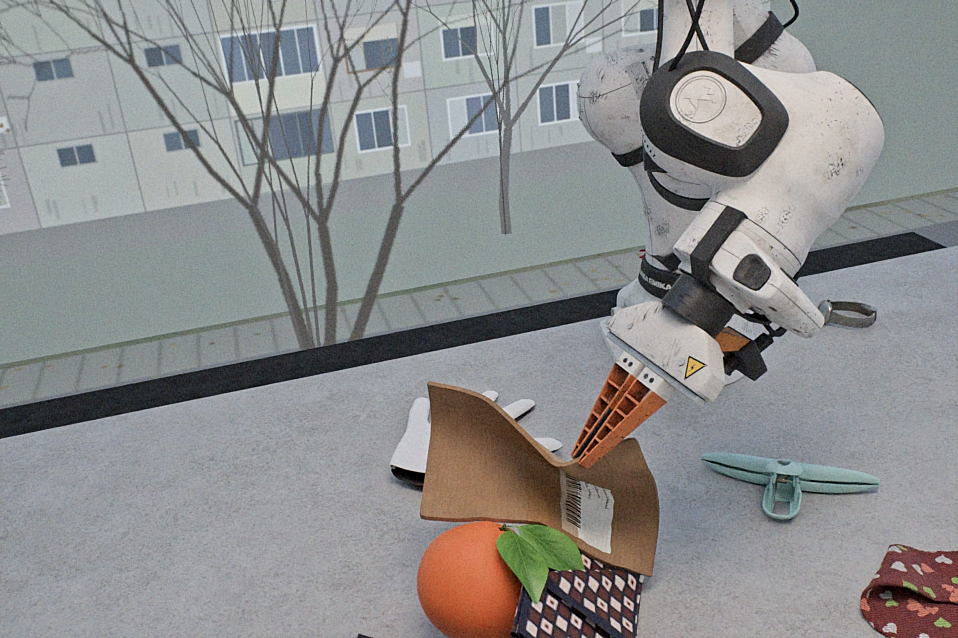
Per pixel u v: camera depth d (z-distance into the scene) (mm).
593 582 770
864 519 884
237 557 910
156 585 883
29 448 1127
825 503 910
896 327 1220
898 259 1412
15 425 2722
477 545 746
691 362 712
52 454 1110
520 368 1205
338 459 1050
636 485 790
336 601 843
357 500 978
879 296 1305
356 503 973
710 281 723
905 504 899
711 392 702
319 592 856
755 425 1042
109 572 906
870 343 1188
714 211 728
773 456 987
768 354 1184
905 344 1178
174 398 2789
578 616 737
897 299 1293
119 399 2811
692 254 720
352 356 2939
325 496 989
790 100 718
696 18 705
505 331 3007
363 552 901
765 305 681
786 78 728
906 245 3362
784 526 885
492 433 838
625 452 766
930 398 1062
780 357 1174
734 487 945
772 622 777
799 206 708
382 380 1206
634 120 1003
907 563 802
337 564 889
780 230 707
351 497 983
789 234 709
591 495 828
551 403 1120
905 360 1142
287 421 1134
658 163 772
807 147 705
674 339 737
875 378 1111
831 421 1037
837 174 705
